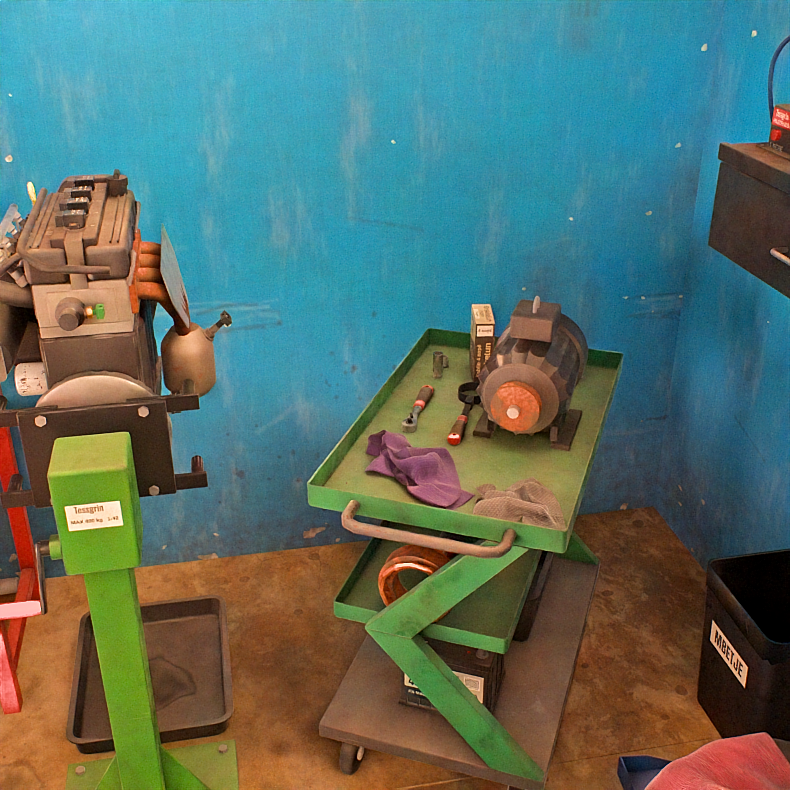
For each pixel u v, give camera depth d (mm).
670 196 2731
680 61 2565
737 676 2201
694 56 2566
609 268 2794
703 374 2802
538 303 2060
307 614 2741
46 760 2284
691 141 2670
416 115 2494
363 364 2779
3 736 2349
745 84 2452
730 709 2261
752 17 2395
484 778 2071
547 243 2722
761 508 2562
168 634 2664
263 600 2796
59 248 1746
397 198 2582
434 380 2384
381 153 2520
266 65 2370
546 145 2596
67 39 2261
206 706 2427
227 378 2717
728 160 1956
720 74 2563
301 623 2707
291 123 2443
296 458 2873
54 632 2679
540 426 2032
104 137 2372
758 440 2546
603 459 3090
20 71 2272
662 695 2459
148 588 2846
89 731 2357
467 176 2592
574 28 2473
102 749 2293
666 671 2534
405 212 2603
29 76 2280
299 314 2674
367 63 2414
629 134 2627
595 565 2671
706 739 2333
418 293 2714
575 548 2669
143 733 1952
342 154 2502
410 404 2273
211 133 2416
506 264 2727
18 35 2238
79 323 1767
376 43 2397
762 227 1859
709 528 2852
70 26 2250
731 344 2635
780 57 2296
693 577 2880
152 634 2664
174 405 1823
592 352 2434
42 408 1776
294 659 2580
